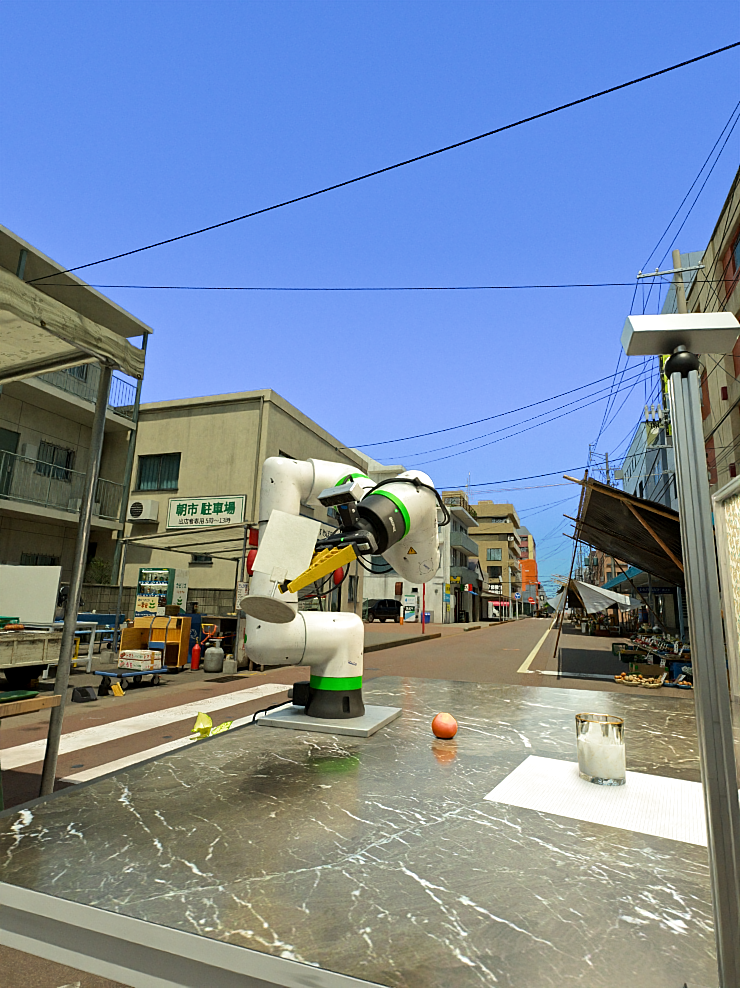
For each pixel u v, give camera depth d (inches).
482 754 41.92
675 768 39.72
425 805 30.78
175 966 18.70
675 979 16.75
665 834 27.73
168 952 18.49
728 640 72.56
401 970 16.77
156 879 21.76
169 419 615.45
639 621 962.71
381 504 36.74
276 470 52.36
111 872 22.21
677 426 17.74
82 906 19.89
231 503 562.08
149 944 18.75
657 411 572.62
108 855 23.66
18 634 229.85
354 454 809.50
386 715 52.47
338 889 21.43
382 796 32.02
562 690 77.06
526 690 76.00
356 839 26.04
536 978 16.60
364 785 33.87
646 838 27.19
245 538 336.53
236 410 586.65
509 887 21.98
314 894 21.00
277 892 21.07
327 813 29.16
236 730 47.74
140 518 582.06
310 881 21.98
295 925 18.95
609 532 458.21
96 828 26.38
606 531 460.64
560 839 26.76
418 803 31.06
